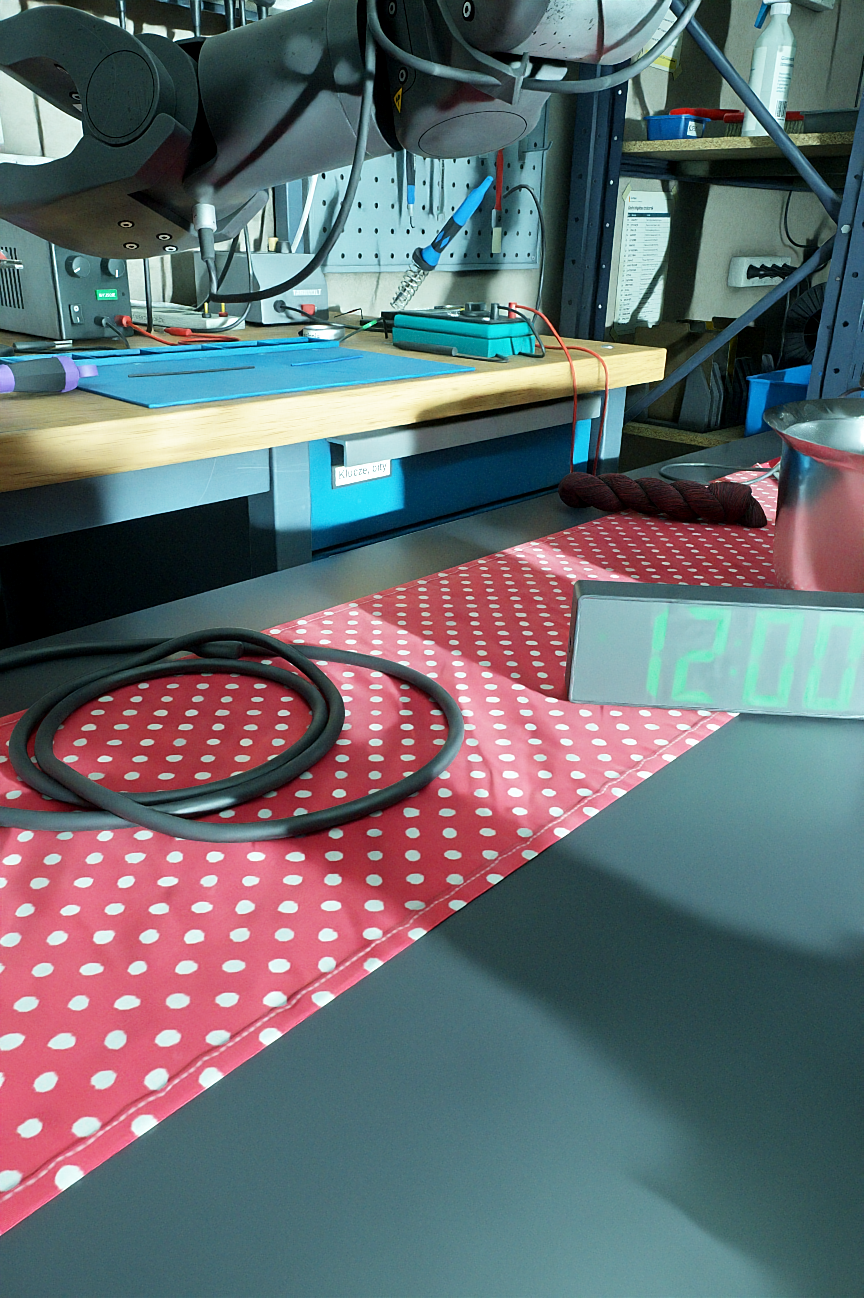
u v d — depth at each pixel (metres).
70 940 0.347
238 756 0.468
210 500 0.779
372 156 0.457
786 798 0.447
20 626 1.289
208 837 0.397
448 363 0.958
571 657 0.515
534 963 0.343
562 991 0.331
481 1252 0.247
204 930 0.353
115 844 0.400
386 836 0.410
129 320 1.057
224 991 0.326
